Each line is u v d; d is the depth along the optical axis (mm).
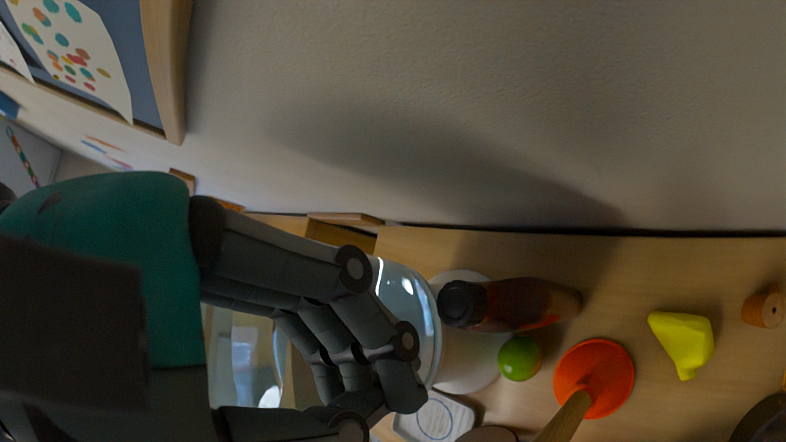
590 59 84
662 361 186
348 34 105
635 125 109
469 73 116
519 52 95
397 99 151
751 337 110
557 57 90
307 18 97
